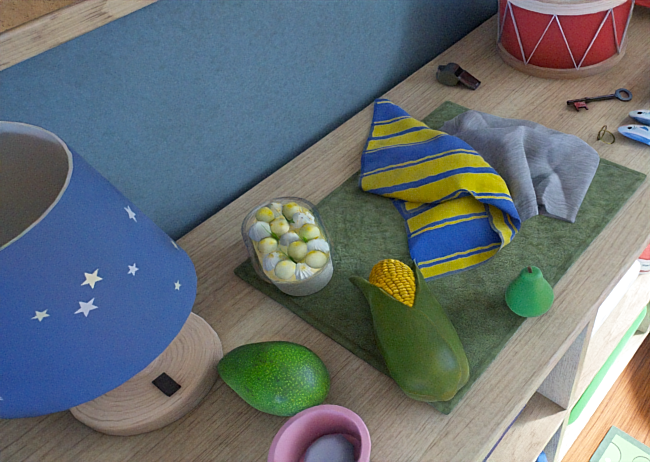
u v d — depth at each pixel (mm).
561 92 721
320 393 443
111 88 495
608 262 549
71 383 352
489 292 529
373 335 507
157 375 472
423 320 445
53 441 468
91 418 455
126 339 361
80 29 438
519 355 491
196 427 467
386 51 739
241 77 588
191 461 450
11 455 464
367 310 524
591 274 541
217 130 597
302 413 424
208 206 637
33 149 372
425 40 790
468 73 736
